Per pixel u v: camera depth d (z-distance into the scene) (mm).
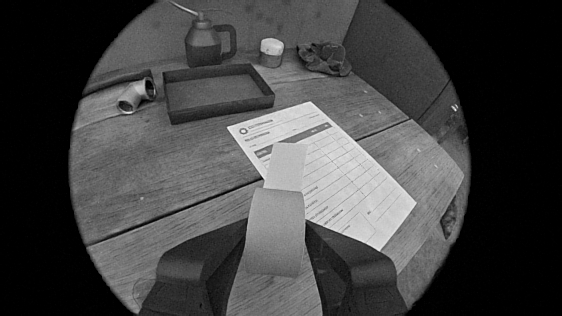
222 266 102
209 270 69
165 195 221
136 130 274
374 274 60
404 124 423
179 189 230
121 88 331
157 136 274
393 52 522
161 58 435
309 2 498
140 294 154
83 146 237
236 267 107
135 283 159
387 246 229
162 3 329
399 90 555
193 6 374
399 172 317
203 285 64
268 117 342
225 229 105
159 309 51
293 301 177
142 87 287
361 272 61
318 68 497
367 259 65
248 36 508
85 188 203
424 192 299
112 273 158
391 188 290
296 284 188
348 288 61
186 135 284
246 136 303
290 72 470
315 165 291
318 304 178
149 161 245
